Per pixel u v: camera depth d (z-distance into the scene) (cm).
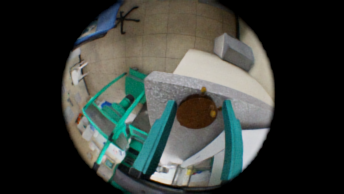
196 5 42.0
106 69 136.9
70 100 127.9
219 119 14.5
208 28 60.7
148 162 6.0
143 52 101.0
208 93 12.2
